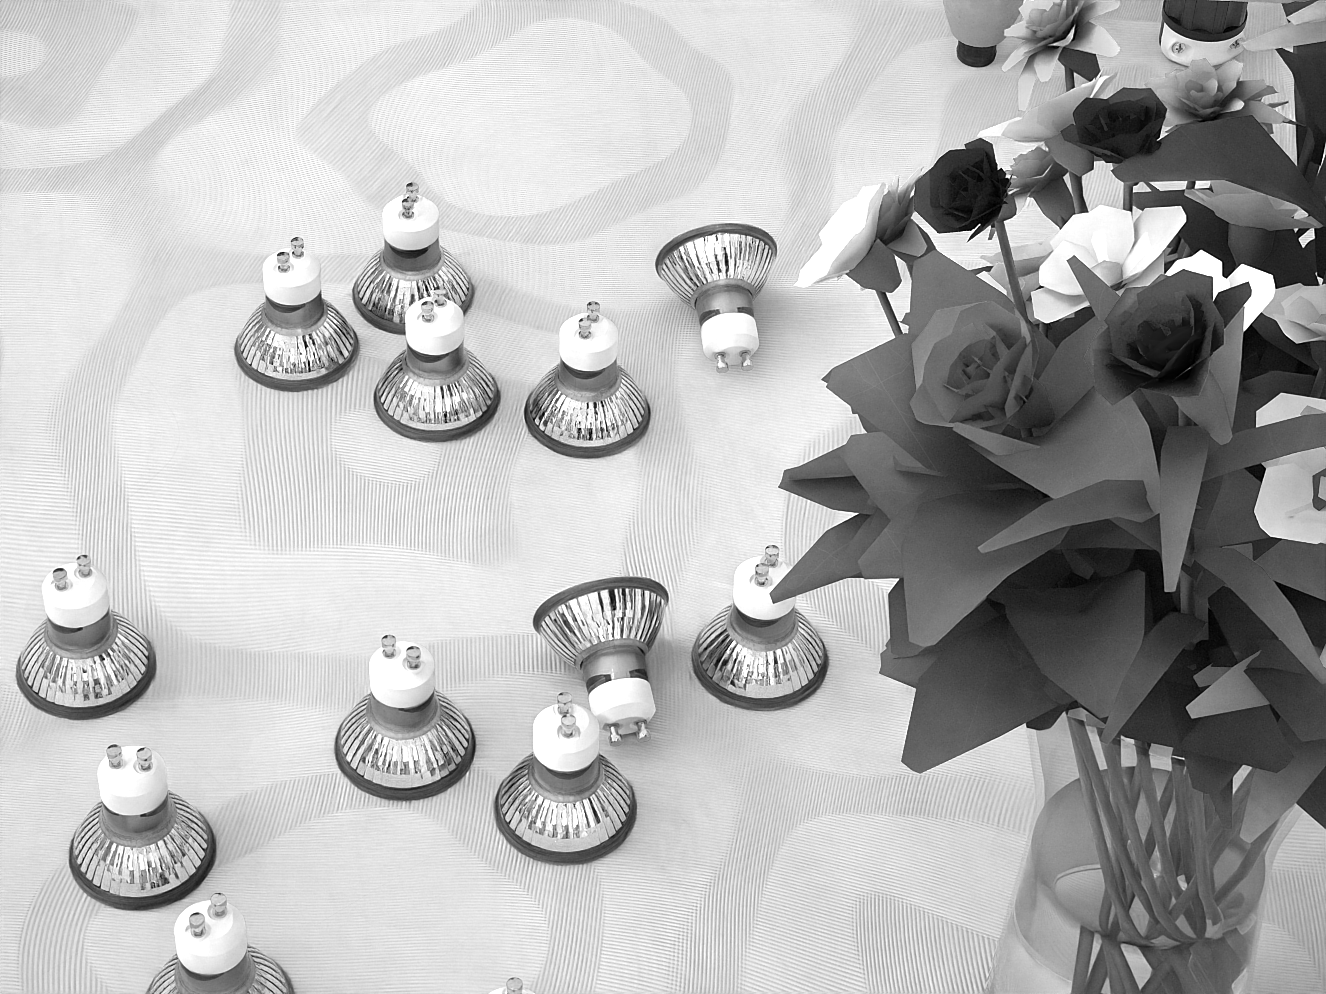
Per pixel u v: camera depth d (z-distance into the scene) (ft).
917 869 3.537
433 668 3.539
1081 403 2.444
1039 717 2.634
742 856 3.543
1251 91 2.750
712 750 3.654
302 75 4.545
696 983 3.416
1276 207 2.737
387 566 3.849
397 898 3.486
